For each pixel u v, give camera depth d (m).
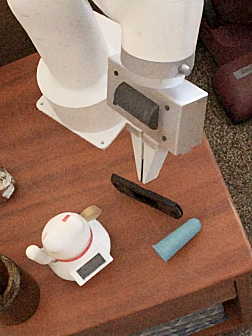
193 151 0.834
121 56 0.663
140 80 0.663
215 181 0.811
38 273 0.811
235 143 1.404
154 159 0.736
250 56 1.388
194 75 1.494
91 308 0.778
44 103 0.907
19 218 0.848
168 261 0.781
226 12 1.298
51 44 0.721
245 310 1.022
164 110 0.666
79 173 0.856
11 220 0.849
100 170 0.851
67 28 0.699
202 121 0.680
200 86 1.476
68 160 0.867
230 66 1.388
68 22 0.691
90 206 0.752
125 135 0.864
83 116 0.829
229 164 1.383
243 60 1.387
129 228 0.810
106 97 0.805
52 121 0.898
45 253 0.745
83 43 0.737
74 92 0.814
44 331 0.778
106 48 0.795
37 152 0.883
